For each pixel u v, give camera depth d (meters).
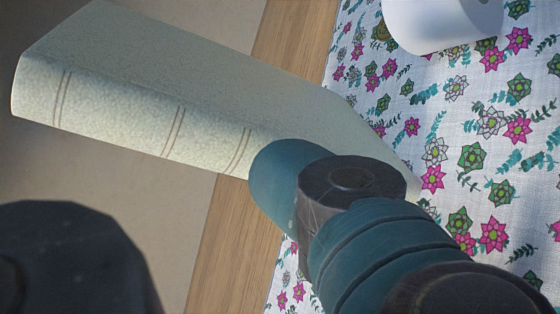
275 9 0.537
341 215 0.084
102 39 0.155
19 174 0.433
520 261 0.137
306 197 0.090
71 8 0.455
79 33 0.148
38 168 0.445
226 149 0.150
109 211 0.494
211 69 0.193
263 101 0.187
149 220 0.522
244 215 0.426
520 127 0.154
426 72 0.222
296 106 0.209
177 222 0.542
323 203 0.087
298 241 0.104
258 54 0.547
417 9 0.173
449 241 0.074
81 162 0.474
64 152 0.462
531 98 0.151
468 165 0.178
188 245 0.551
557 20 0.143
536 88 0.149
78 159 0.472
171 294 0.539
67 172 0.465
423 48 0.195
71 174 0.468
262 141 0.154
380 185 0.093
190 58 0.192
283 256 0.319
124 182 0.504
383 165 0.103
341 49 0.327
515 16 0.167
